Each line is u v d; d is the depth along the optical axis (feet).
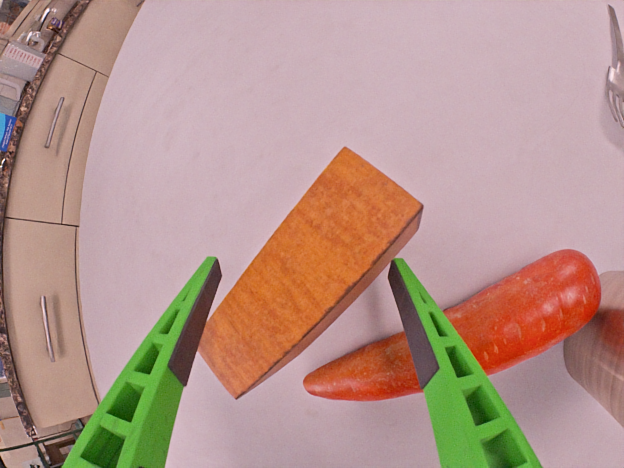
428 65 0.407
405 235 0.269
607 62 0.208
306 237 0.256
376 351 0.343
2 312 0.710
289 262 0.261
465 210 0.374
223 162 0.585
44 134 1.106
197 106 0.657
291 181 0.505
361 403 0.412
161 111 0.744
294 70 0.530
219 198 0.579
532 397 0.282
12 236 0.892
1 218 0.780
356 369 0.343
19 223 0.950
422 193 0.405
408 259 0.407
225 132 0.594
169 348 0.185
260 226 0.526
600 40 0.203
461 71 0.380
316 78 0.504
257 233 0.527
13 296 0.845
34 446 4.267
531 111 0.322
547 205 0.311
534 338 0.218
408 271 0.289
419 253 0.400
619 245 0.231
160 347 0.193
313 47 0.516
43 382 0.877
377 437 0.390
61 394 0.973
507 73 0.339
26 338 0.866
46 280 1.116
